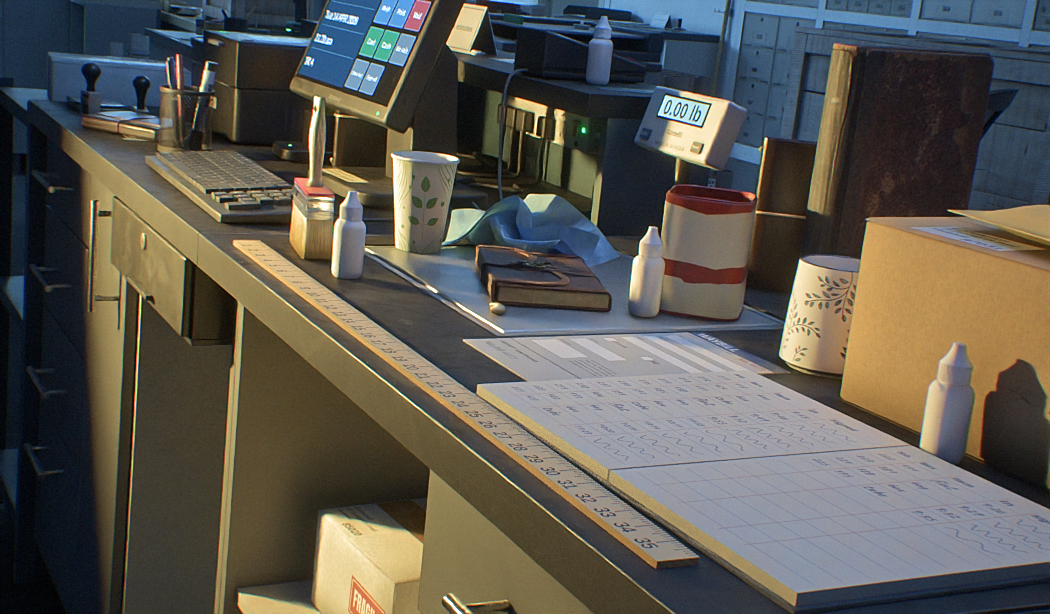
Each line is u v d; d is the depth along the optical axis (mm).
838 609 857
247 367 1769
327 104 2076
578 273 1599
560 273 1582
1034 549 954
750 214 1525
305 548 1861
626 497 991
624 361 1341
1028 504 1038
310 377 1807
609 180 1951
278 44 2446
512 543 1076
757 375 1300
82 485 2517
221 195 1868
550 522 955
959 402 1125
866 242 1254
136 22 7222
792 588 850
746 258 1548
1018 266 1117
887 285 1232
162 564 2335
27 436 2909
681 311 1546
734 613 836
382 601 1629
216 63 2295
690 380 1262
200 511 2341
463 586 1153
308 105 2492
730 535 920
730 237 1520
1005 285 1127
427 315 1443
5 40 7334
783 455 1089
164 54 5203
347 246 1552
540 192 2288
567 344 1381
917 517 988
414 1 1945
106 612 2344
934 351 1188
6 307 3089
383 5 2019
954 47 5272
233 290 1600
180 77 2321
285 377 1793
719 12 7687
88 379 2469
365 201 1989
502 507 1018
